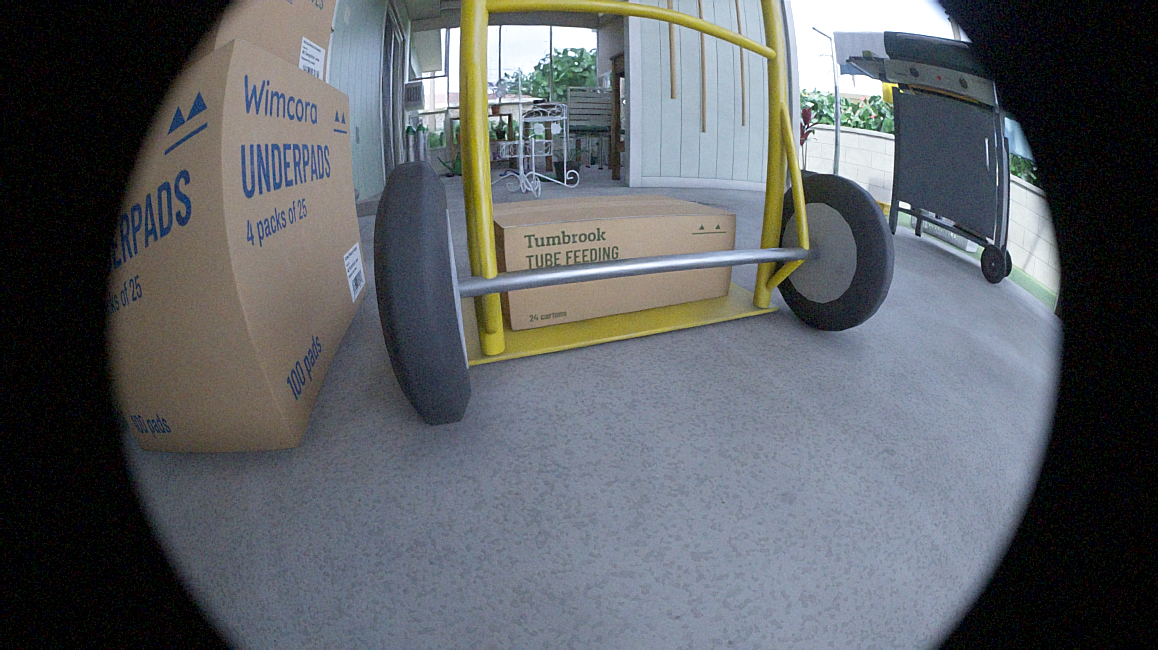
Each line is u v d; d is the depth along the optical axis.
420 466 0.249
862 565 0.151
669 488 0.234
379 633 0.128
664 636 0.140
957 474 0.183
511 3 0.238
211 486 0.178
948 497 0.167
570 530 0.206
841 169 3.583
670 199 0.585
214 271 0.170
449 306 0.205
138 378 0.145
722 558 0.181
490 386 0.344
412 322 0.187
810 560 0.167
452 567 0.177
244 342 0.199
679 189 2.022
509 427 0.293
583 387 0.343
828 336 0.422
